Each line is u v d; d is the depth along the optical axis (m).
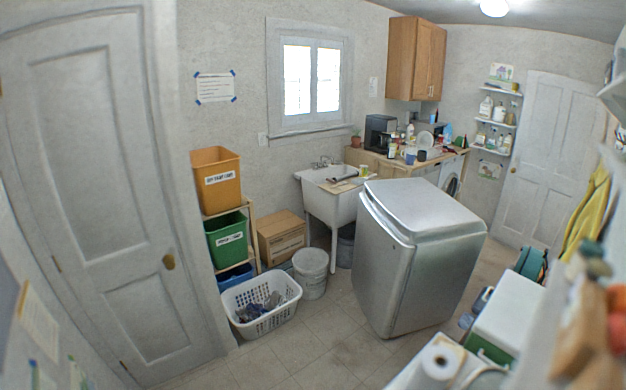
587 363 0.240
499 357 0.885
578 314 0.314
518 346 0.824
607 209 0.937
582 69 1.652
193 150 1.771
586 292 0.333
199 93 1.668
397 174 2.277
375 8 2.301
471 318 1.871
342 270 2.498
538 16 1.522
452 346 0.910
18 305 0.508
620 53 0.482
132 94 0.838
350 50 2.309
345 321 1.953
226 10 1.536
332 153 2.671
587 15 1.047
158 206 1.063
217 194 1.597
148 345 1.244
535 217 2.379
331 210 2.127
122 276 1.043
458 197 3.272
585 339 0.251
